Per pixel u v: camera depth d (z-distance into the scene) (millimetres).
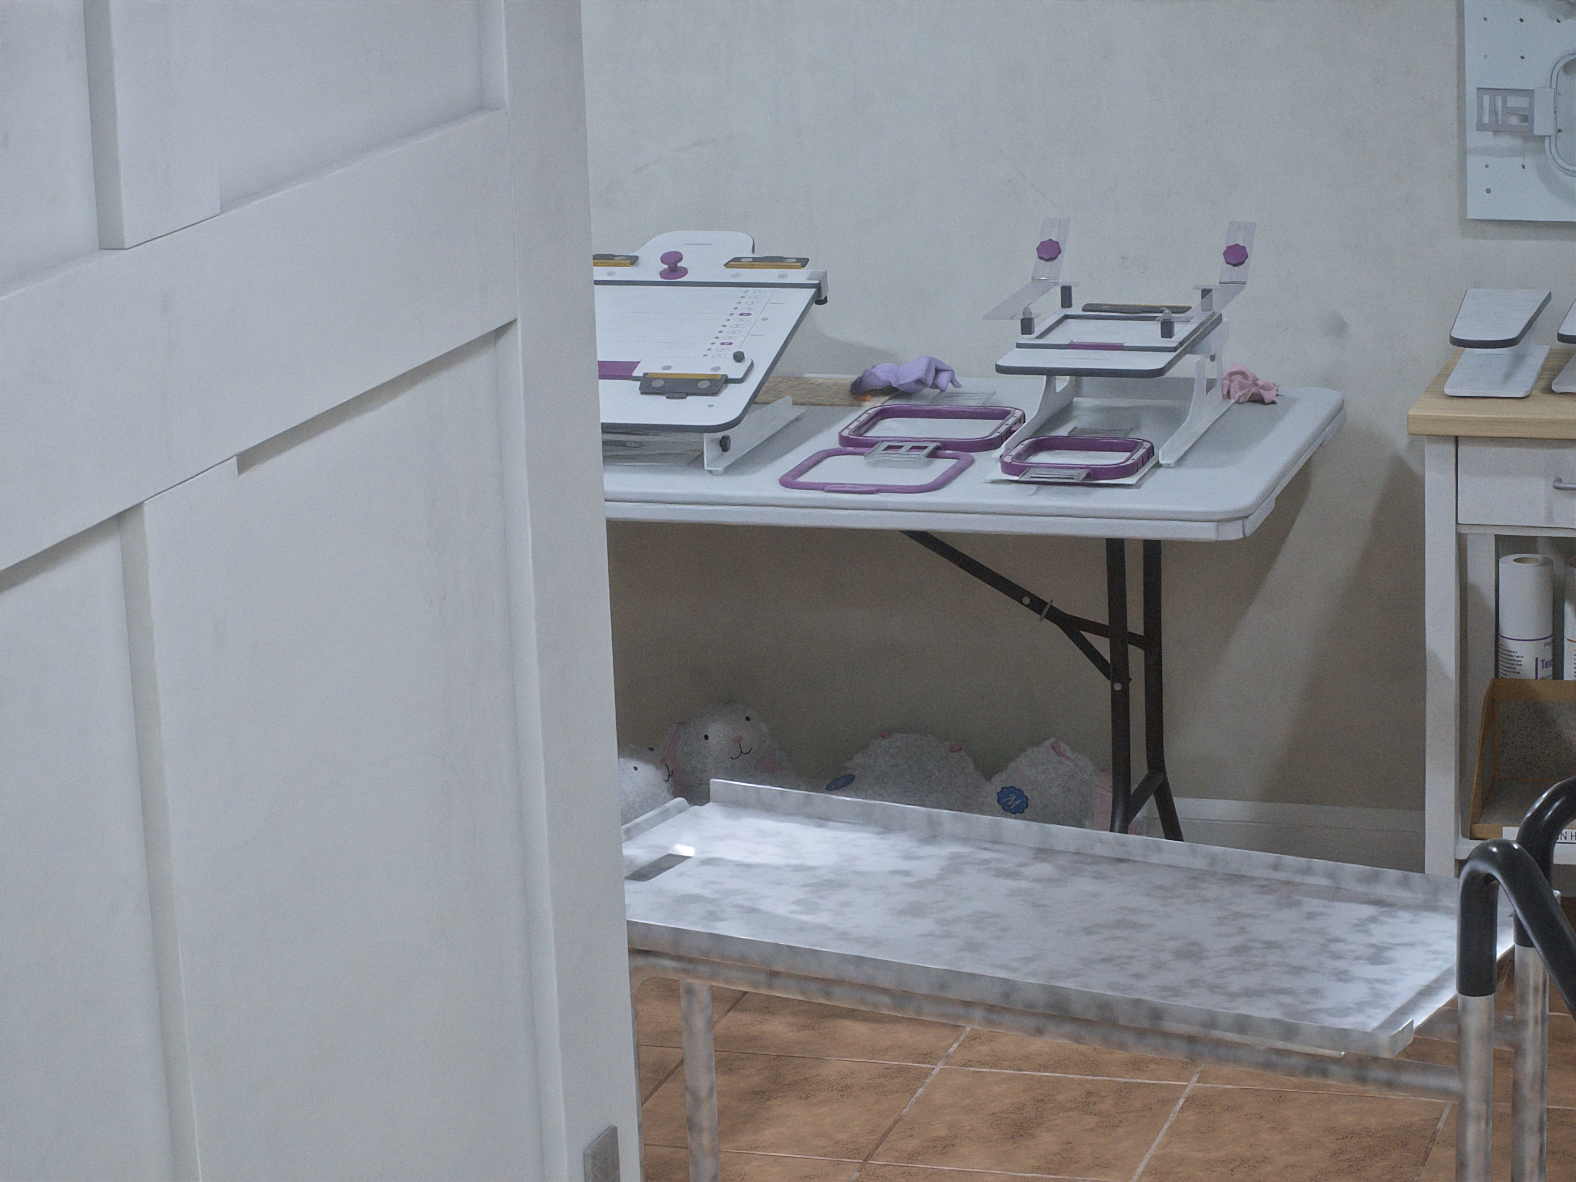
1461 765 6004
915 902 3257
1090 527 5261
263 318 1908
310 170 1976
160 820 1846
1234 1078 5359
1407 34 5763
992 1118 5263
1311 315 5906
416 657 2119
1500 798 5752
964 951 3142
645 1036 5598
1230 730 6097
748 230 6127
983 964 3112
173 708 1844
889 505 5333
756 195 6110
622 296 5813
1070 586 6116
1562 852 5528
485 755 2208
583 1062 2320
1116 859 3339
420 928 2139
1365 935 3137
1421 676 5989
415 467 2107
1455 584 5478
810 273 5778
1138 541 6067
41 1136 1773
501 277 2162
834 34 6013
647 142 6140
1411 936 3130
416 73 2083
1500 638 5830
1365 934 3139
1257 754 6093
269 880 1972
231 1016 1910
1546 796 3021
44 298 1716
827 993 3227
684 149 6126
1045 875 3308
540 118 2199
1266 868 3275
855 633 6235
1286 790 6094
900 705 6242
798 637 6264
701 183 6131
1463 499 5446
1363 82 5799
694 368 5574
